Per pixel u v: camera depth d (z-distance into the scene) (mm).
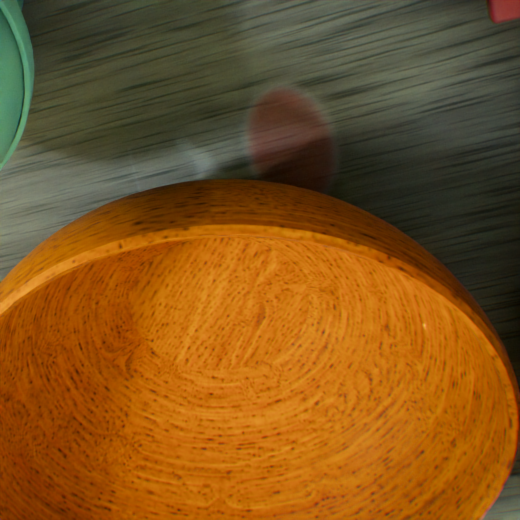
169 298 256
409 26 217
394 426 250
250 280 251
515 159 235
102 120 236
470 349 217
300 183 243
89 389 263
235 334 261
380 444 254
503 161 235
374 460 254
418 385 242
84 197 249
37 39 225
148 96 232
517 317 263
